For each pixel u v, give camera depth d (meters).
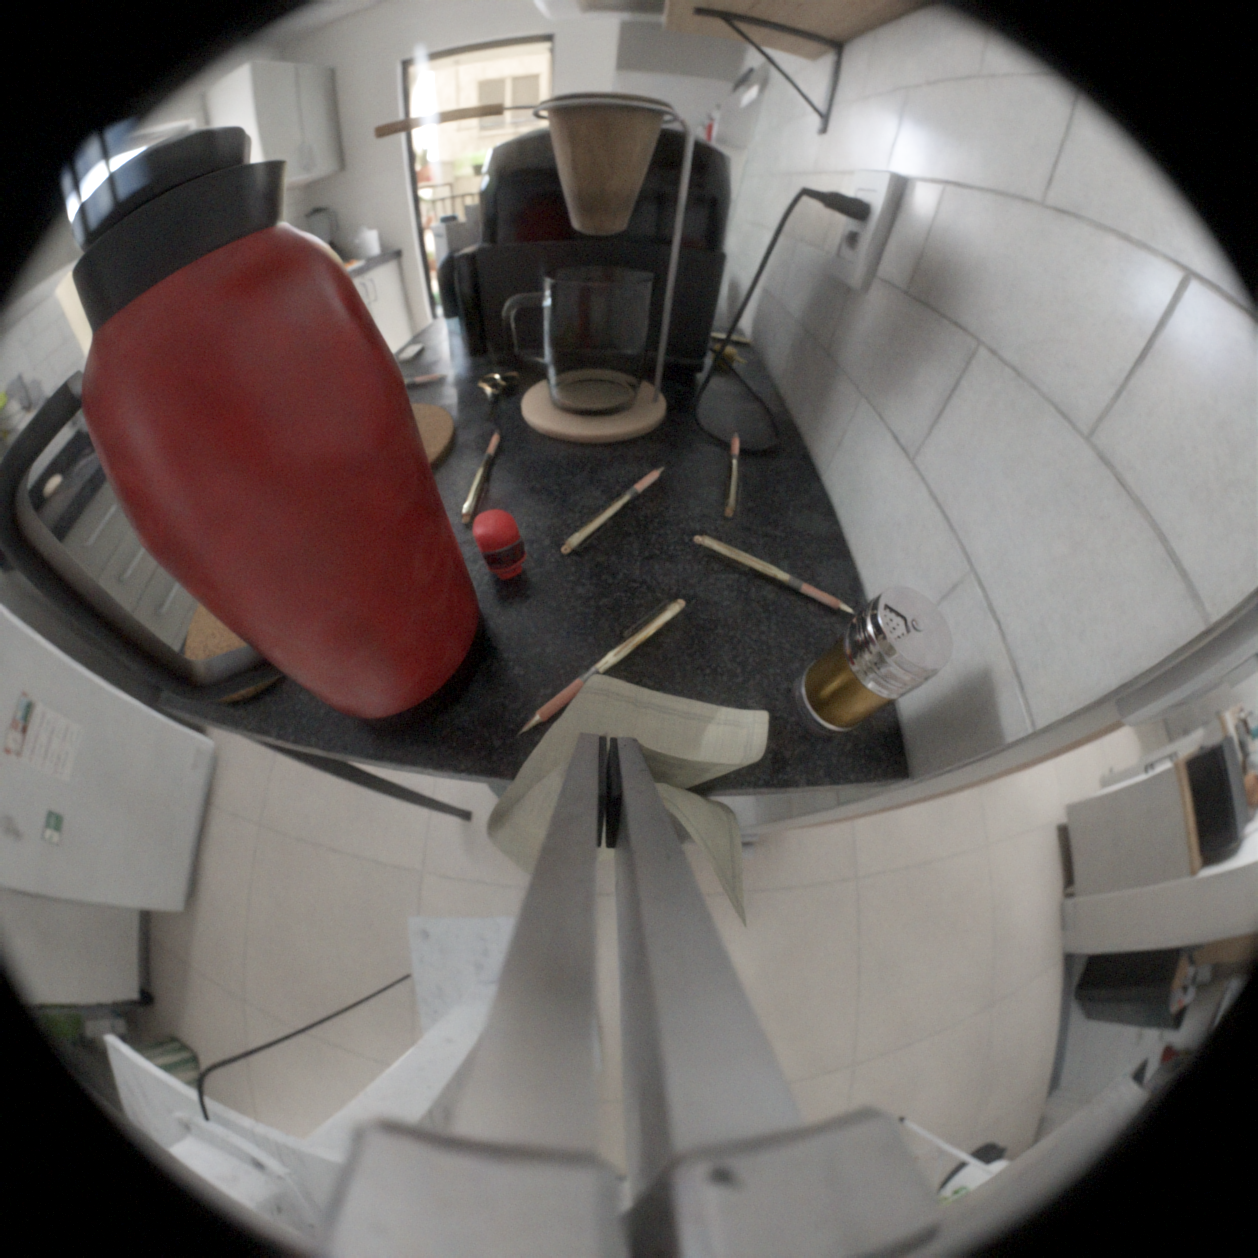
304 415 0.076
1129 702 0.088
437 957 0.770
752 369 0.496
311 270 0.059
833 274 0.267
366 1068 0.558
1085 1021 0.482
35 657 0.261
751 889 0.932
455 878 0.895
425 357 0.475
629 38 0.265
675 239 0.240
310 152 0.644
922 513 0.223
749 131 0.397
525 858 0.197
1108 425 0.080
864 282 0.233
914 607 0.163
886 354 0.237
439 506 0.159
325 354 0.074
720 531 0.312
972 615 0.181
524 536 0.296
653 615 0.258
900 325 0.212
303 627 0.115
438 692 0.205
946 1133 0.405
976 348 0.148
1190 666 0.058
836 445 0.334
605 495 0.324
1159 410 0.052
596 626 0.260
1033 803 1.038
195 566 0.076
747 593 0.283
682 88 0.445
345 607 0.122
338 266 0.069
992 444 0.155
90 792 0.383
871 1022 0.707
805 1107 0.575
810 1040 0.697
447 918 0.828
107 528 0.489
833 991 0.772
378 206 1.183
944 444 0.194
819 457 0.370
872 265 0.217
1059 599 0.121
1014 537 0.148
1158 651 0.068
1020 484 0.140
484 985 0.734
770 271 0.446
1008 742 0.147
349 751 0.205
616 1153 0.508
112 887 0.366
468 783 1.028
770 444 0.388
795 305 0.385
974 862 0.944
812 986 0.785
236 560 0.082
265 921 0.720
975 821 1.018
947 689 0.198
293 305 0.059
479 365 0.454
